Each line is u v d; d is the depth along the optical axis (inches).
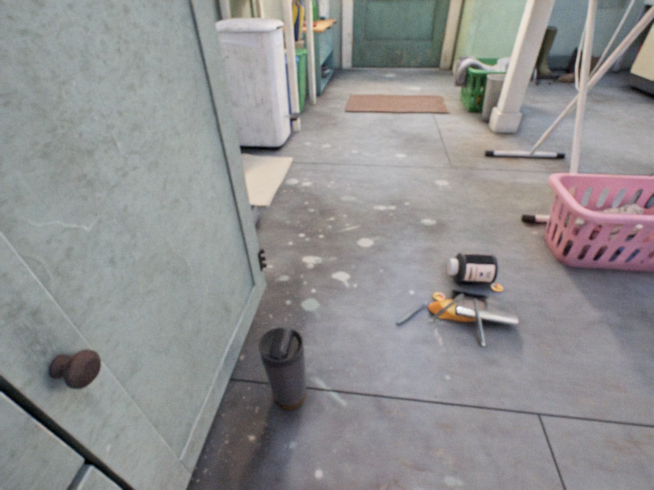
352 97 105.19
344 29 131.59
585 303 37.72
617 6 117.65
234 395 30.05
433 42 131.31
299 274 42.35
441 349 33.38
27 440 10.25
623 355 32.48
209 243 21.66
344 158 69.84
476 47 116.31
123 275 14.18
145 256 15.50
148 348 16.17
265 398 29.77
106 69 12.58
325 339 34.58
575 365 31.74
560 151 70.55
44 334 10.57
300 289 40.28
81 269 12.07
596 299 38.15
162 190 16.43
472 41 115.19
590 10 47.16
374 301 38.55
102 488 13.47
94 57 12.01
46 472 10.96
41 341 10.49
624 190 57.31
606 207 44.67
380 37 133.04
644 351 32.78
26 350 10.04
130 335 14.85
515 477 24.72
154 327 16.52
